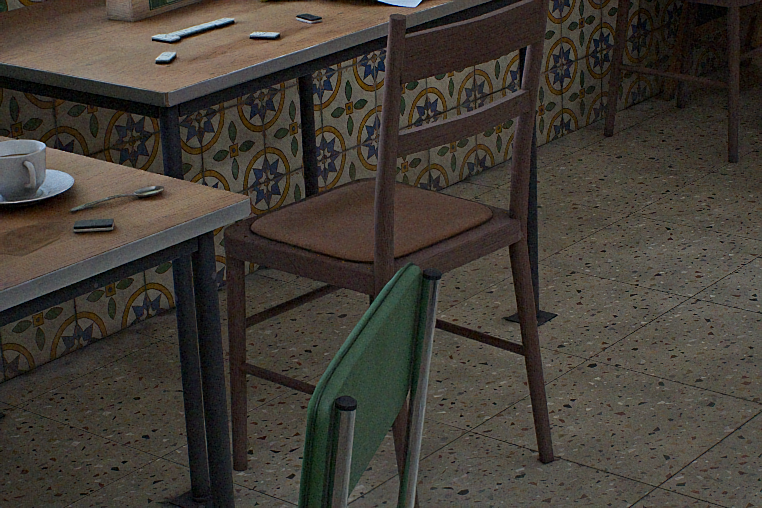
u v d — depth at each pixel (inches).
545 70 200.86
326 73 172.74
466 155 192.39
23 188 95.62
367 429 73.00
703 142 201.55
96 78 119.89
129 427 139.94
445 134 116.59
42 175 96.25
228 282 127.42
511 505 125.75
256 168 167.61
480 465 131.53
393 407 77.40
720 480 127.84
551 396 141.89
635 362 147.21
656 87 219.69
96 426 140.36
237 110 164.28
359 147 178.51
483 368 147.39
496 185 190.68
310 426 66.01
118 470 133.25
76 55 125.97
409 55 111.84
